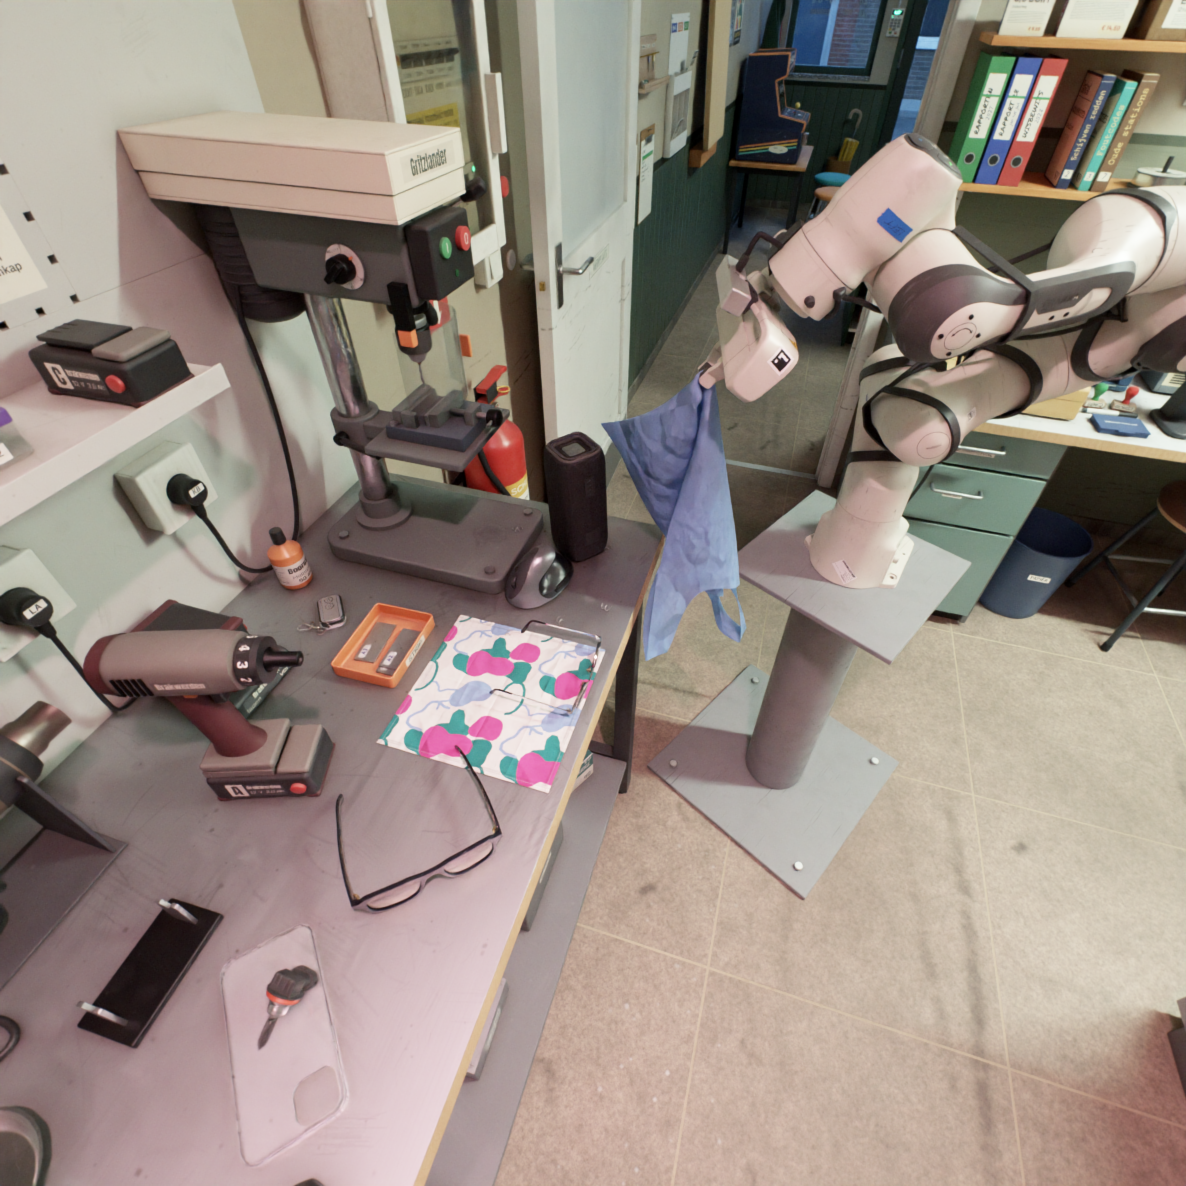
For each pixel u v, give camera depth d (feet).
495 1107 3.418
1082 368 2.764
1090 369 2.747
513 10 4.520
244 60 2.527
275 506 3.199
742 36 13.553
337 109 3.076
